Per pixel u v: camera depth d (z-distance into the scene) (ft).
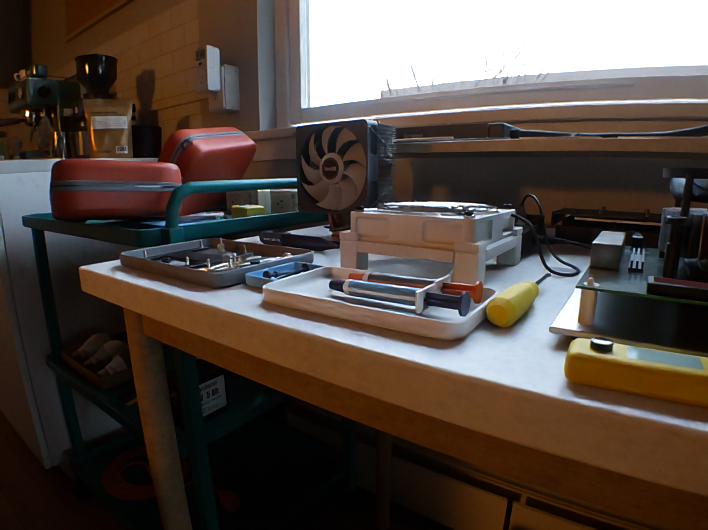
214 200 3.227
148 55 4.731
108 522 3.275
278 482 3.332
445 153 2.055
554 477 0.687
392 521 3.398
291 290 1.074
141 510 2.958
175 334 1.317
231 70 3.823
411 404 0.695
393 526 3.344
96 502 3.492
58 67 6.344
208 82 3.682
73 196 1.767
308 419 4.174
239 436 3.952
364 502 3.522
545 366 0.649
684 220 0.712
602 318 0.762
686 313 0.774
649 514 0.601
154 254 1.533
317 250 1.650
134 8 4.770
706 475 0.453
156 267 1.265
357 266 1.283
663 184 2.166
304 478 3.383
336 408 0.959
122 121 3.773
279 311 0.937
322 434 3.794
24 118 4.623
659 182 2.177
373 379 0.732
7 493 3.467
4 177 2.946
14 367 3.319
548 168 2.516
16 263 3.095
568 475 0.672
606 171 2.329
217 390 2.505
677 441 0.470
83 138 4.196
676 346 0.622
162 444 1.563
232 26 3.844
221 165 2.938
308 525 3.361
